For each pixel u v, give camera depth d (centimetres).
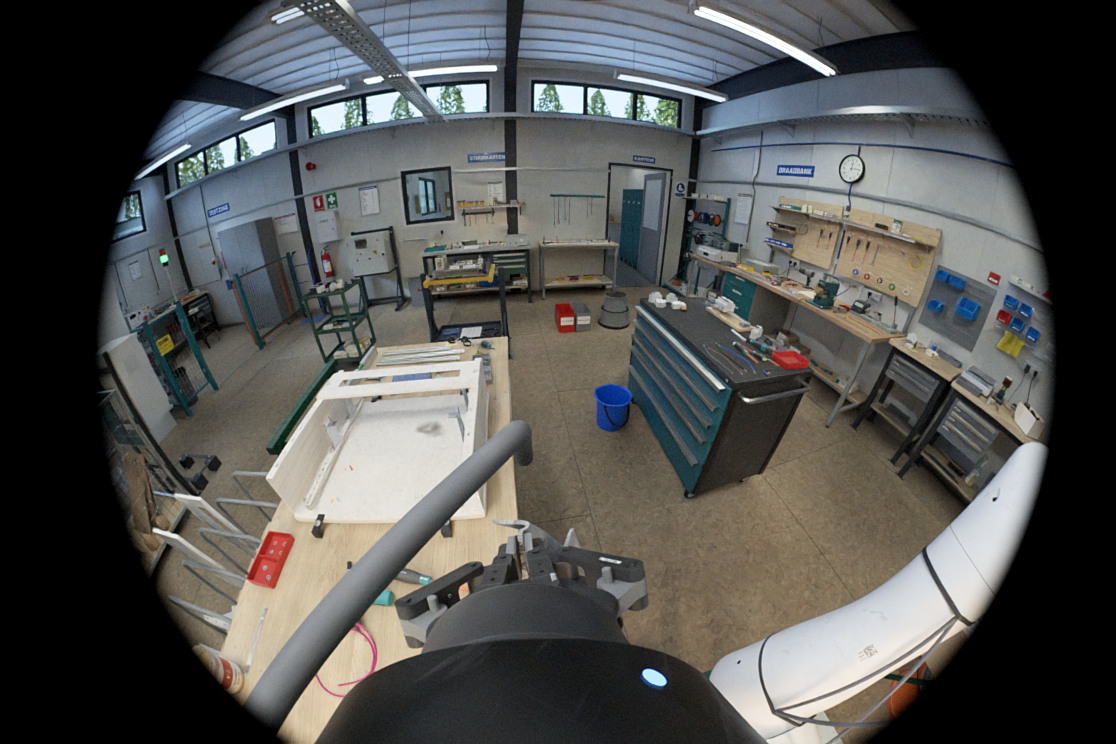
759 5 143.4
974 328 125.8
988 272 108.1
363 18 153.9
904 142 147.0
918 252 162.6
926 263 157.4
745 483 178.6
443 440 92.1
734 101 335.6
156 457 89.1
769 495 168.5
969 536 12.3
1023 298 82.1
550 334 366.0
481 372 103.0
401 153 361.3
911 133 137.0
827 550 129.2
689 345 155.1
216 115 195.9
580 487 179.7
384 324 389.5
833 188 234.2
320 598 45.9
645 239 594.1
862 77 156.5
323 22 78.5
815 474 179.2
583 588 12.0
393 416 100.2
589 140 410.9
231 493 135.6
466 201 417.4
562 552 16.2
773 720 18.5
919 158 139.4
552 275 511.6
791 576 120.7
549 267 503.5
